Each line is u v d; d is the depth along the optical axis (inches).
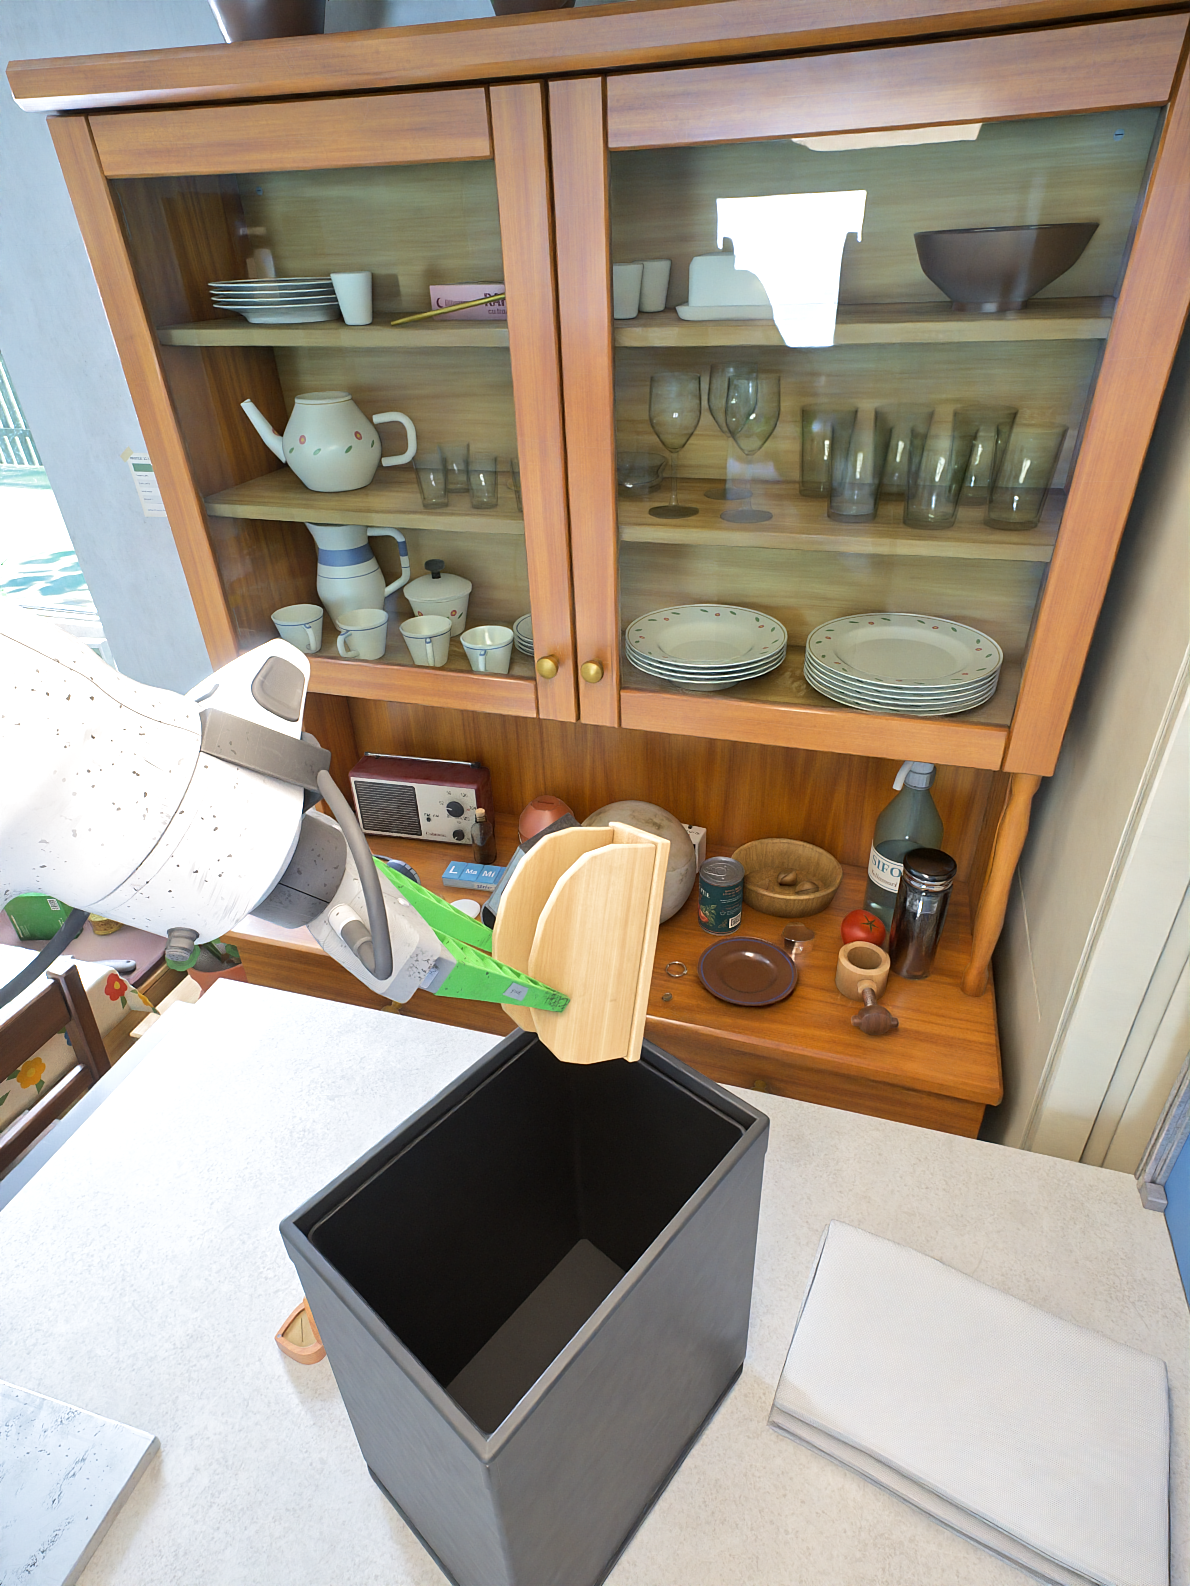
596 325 35.82
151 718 12.43
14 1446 29.57
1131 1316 32.28
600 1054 20.35
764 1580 26.44
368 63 32.98
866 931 50.18
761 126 31.03
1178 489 32.67
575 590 42.06
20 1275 35.00
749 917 54.55
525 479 39.99
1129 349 31.18
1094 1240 34.62
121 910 12.76
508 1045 26.83
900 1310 30.87
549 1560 22.41
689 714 43.67
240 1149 39.31
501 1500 18.98
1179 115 27.94
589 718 45.53
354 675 48.66
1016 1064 45.50
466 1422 18.41
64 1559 27.05
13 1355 32.54
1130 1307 32.53
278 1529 27.89
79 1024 52.23
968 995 48.50
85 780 11.56
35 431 61.04
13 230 54.05
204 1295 33.99
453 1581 26.12
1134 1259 33.98
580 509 39.94
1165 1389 28.82
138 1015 75.13
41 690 11.10
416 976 14.45
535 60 31.44
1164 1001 35.39
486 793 60.64
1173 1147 34.63
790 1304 32.88
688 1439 28.58
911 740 40.91
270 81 34.27
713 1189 22.61
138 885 12.42
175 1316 33.39
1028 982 44.72
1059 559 35.19
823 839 58.25
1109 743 36.64
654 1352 23.38
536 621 43.54
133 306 41.42
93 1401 31.14
